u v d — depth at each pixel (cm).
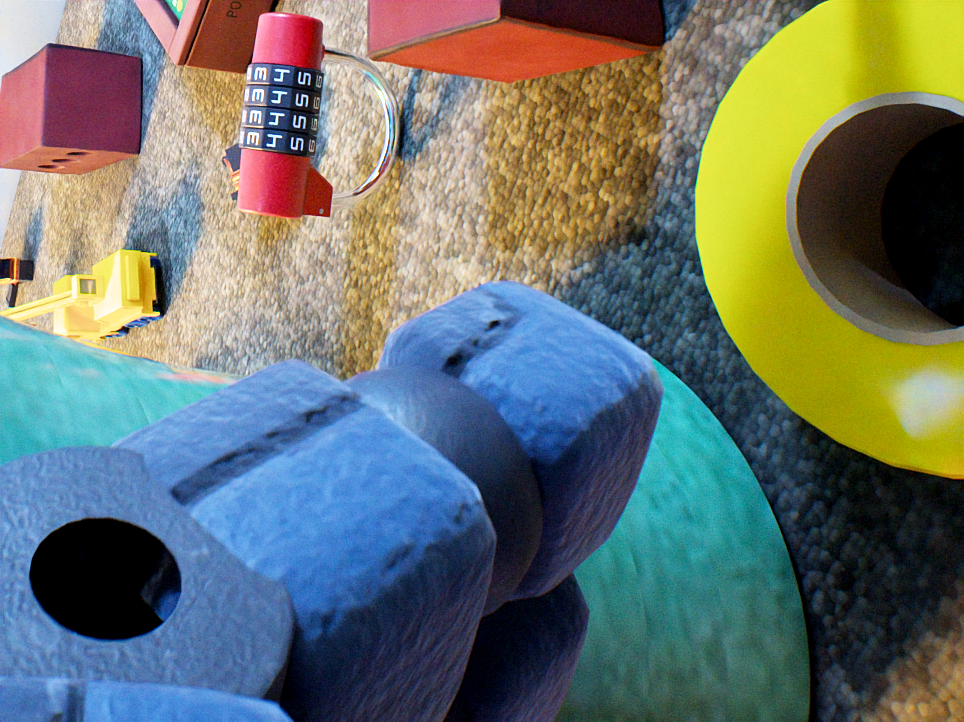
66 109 52.0
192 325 45.9
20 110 55.0
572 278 27.7
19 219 68.9
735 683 20.6
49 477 5.2
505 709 6.9
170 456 5.4
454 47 27.0
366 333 35.1
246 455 5.5
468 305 7.3
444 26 25.8
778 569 21.3
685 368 24.4
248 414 5.8
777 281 20.1
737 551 21.4
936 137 20.3
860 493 20.7
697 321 24.3
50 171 58.7
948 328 19.0
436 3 26.1
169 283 48.4
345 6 38.8
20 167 57.6
